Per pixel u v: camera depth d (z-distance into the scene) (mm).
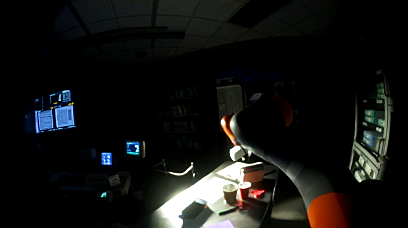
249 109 390
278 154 280
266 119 343
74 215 748
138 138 4427
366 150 538
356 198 90
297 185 232
